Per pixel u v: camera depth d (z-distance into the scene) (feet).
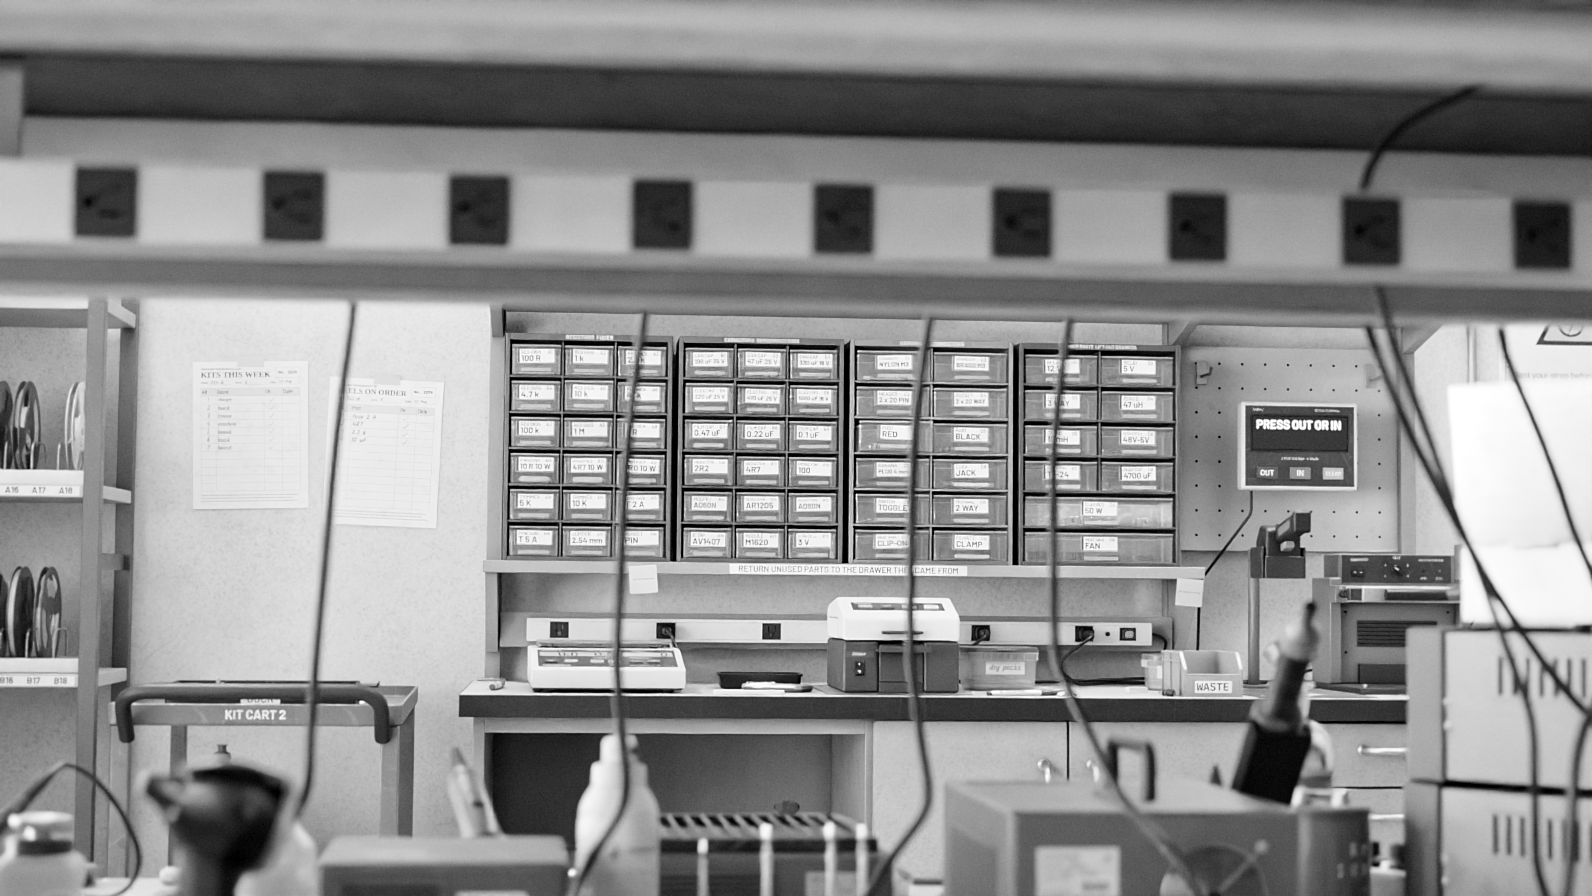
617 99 4.751
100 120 4.966
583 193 3.857
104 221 3.776
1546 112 4.786
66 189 3.784
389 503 15.103
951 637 13.480
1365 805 6.184
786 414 14.665
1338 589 14.519
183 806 3.494
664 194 3.858
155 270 4.385
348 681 13.291
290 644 15.003
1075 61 3.371
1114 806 4.954
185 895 3.504
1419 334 15.277
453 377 15.191
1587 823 5.809
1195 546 15.458
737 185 3.880
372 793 14.995
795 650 15.285
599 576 15.201
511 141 5.040
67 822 5.427
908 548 4.873
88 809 13.686
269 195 3.801
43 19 3.173
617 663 4.724
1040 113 4.851
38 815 5.491
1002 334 15.525
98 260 4.377
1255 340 15.674
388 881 4.709
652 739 15.024
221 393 15.049
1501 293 4.612
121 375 14.844
